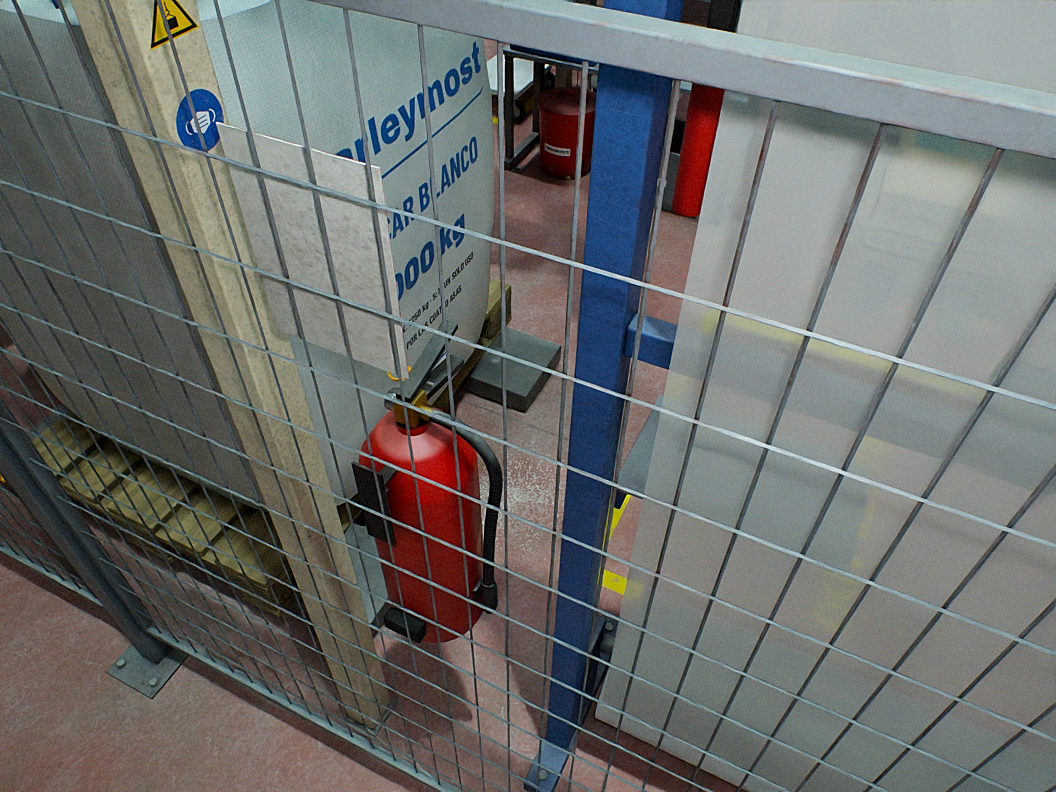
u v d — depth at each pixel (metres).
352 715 1.687
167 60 0.662
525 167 3.390
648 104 0.618
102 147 1.130
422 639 1.126
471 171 1.748
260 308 0.879
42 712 1.716
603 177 0.680
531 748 1.680
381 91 1.360
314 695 1.753
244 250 0.825
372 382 1.665
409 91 1.436
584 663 1.416
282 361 0.950
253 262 0.844
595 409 0.885
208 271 0.807
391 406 0.898
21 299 1.547
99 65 0.673
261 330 0.703
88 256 1.320
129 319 1.389
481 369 2.384
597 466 0.953
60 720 1.705
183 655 1.808
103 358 1.555
